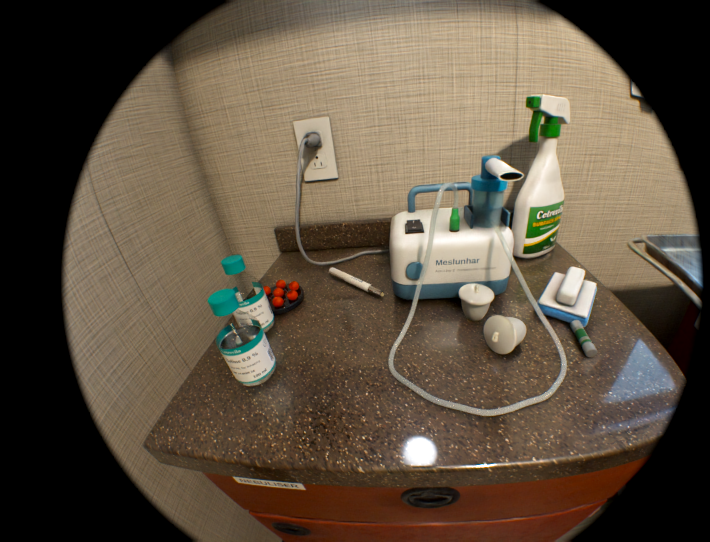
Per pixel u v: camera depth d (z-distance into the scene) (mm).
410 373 307
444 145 514
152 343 417
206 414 279
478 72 445
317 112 493
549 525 359
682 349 646
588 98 447
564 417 241
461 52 430
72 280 283
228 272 339
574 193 543
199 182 548
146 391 394
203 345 542
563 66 424
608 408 240
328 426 261
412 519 328
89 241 313
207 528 459
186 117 499
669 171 493
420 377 301
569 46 403
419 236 372
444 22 407
